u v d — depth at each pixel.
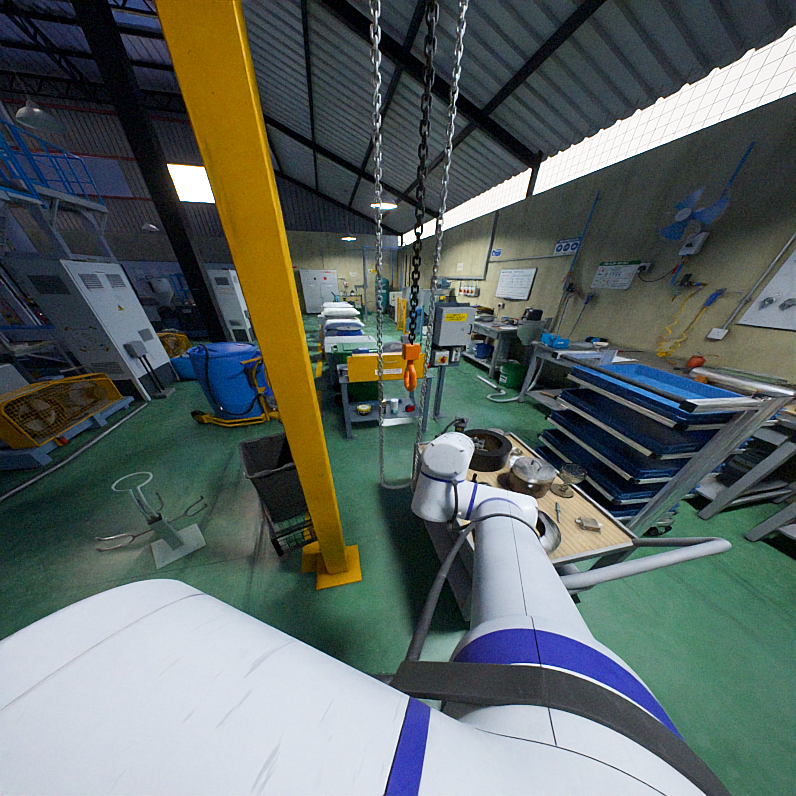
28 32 6.178
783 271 1.641
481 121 3.087
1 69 7.533
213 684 0.091
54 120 3.206
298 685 0.096
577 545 0.892
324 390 3.389
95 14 2.175
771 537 1.518
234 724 0.081
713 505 1.564
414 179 5.287
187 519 1.569
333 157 5.443
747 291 1.805
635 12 1.840
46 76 7.635
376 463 2.070
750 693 0.938
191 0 0.324
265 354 0.594
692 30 1.820
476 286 4.943
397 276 10.267
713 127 1.860
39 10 6.209
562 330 3.284
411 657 0.151
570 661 0.134
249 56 0.385
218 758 0.074
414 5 2.304
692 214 1.814
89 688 0.085
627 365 1.473
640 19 1.865
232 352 2.189
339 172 6.347
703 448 1.034
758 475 1.377
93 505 1.653
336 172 6.415
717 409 0.853
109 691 0.085
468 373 4.090
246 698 0.089
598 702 0.112
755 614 1.162
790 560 1.393
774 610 1.178
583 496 1.088
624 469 1.193
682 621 1.134
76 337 2.527
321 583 1.243
